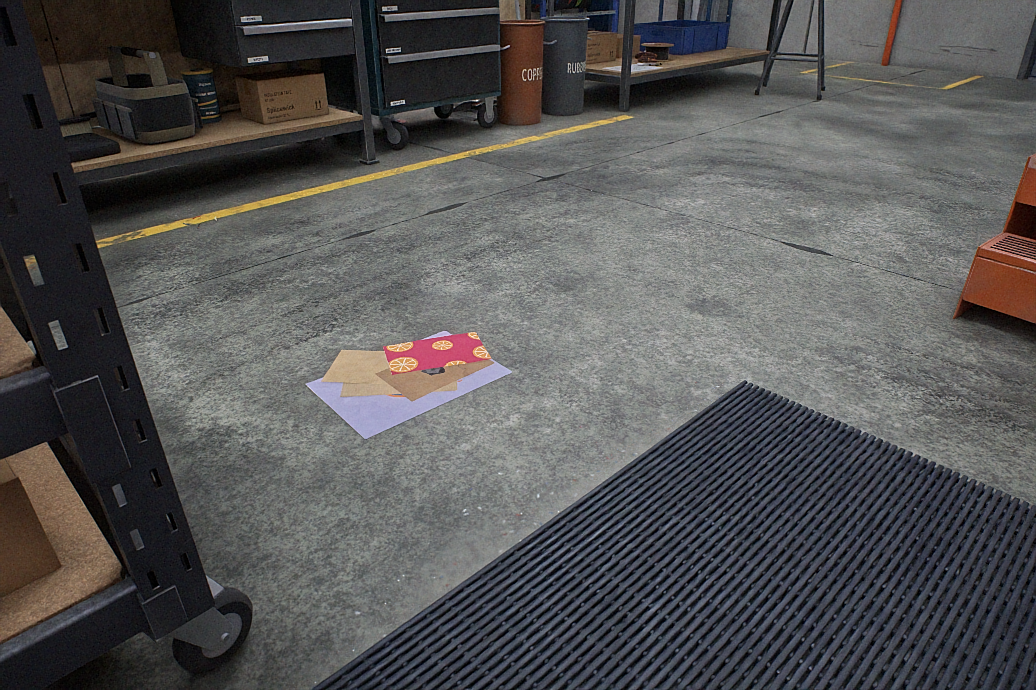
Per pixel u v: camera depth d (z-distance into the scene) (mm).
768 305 1652
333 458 1150
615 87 4507
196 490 1080
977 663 798
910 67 5459
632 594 889
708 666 806
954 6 5099
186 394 1322
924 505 1027
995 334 1520
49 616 633
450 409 1275
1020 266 1451
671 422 1236
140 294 1724
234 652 812
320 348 1478
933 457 1143
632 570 924
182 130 2337
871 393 1314
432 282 1777
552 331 1541
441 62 3017
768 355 1443
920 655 814
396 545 978
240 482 1097
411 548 973
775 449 1149
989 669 789
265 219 2222
